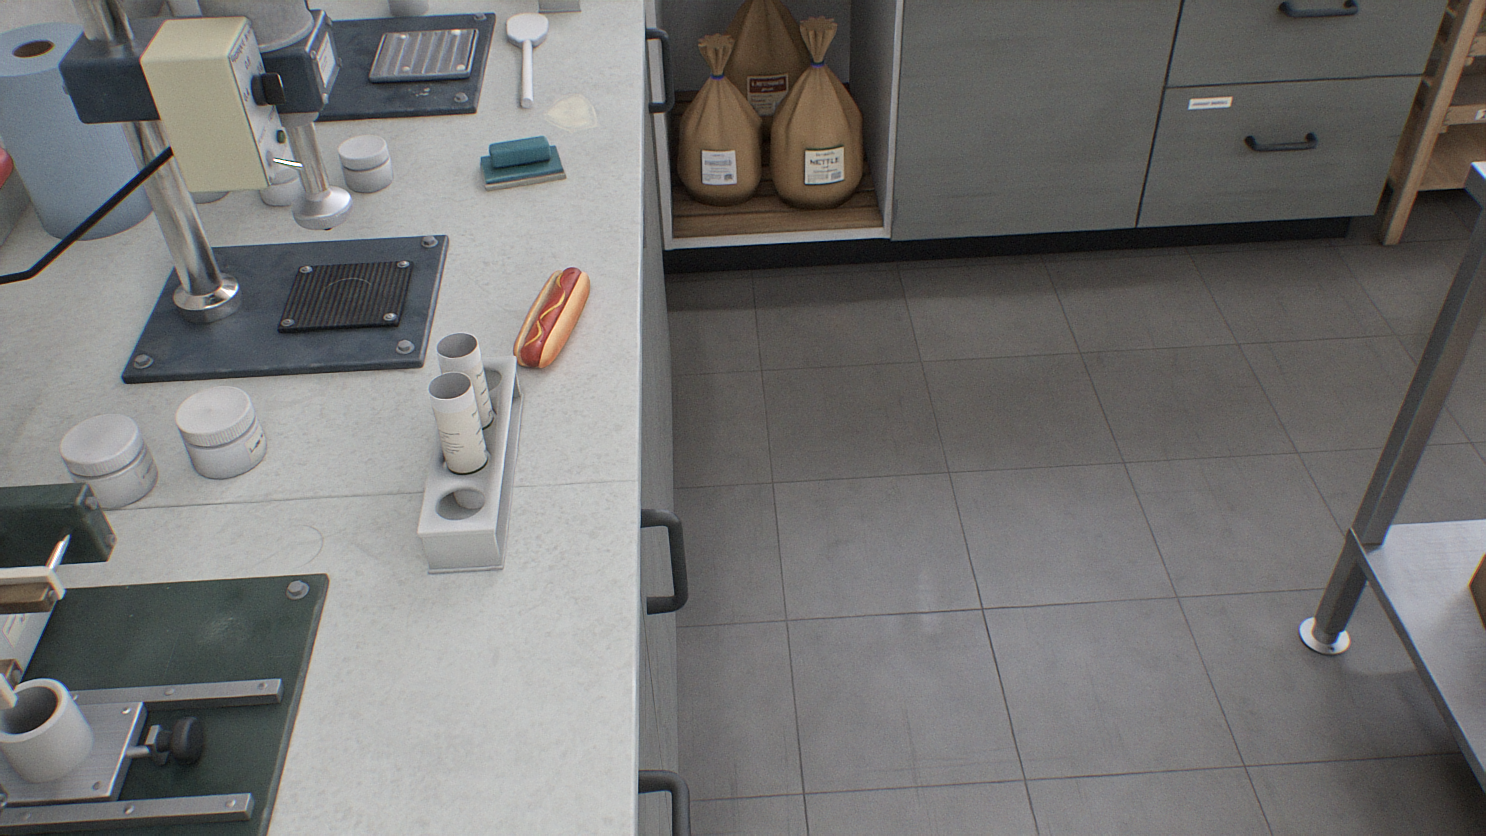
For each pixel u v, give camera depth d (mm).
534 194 1489
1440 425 2469
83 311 1343
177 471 1156
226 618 1010
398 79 1679
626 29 1809
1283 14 2481
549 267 1378
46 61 1333
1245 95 2615
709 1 3151
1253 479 2375
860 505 2355
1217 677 2047
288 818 890
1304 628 2109
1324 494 2341
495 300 1336
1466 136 3006
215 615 1013
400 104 1637
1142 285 2834
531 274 1369
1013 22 2484
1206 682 2040
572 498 1115
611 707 951
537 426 1187
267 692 941
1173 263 2892
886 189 2744
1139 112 2628
